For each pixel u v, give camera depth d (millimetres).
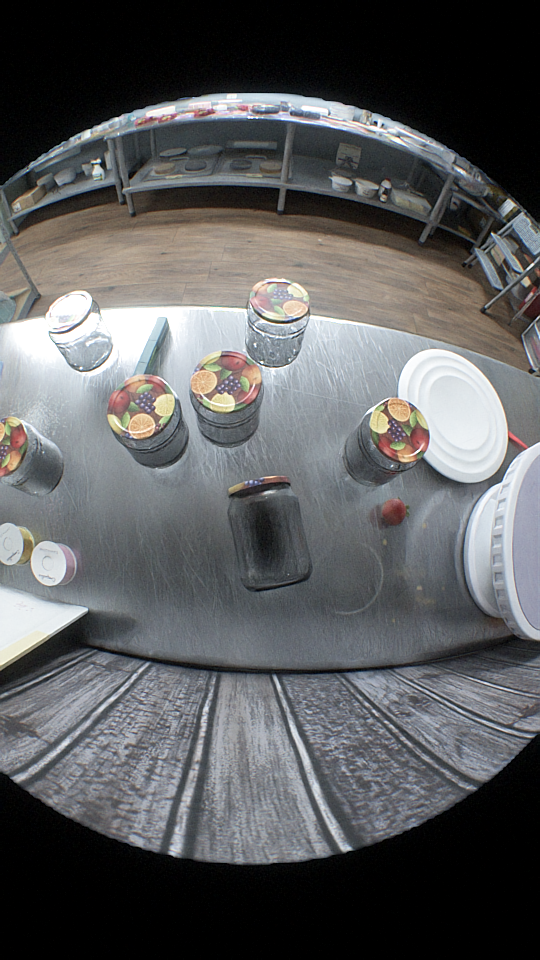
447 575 520
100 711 266
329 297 1695
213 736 262
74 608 471
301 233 1824
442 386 571
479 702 270
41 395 567
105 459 544
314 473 551
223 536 525
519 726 156
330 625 500
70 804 89
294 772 198
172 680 418
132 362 585
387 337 617
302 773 196
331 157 1783
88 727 223
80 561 507
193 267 1718
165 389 429
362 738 254
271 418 568
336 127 964
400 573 520
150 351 552
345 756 220
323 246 1800
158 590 503
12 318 1501
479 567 495
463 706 275
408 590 514
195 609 499
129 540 518
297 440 562
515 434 587
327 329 613
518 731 146
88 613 489
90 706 271
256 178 1585
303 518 535
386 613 505
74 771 140
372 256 1806
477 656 484
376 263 1791
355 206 1958
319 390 583
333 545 527
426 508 545
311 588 512
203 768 197
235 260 1738
